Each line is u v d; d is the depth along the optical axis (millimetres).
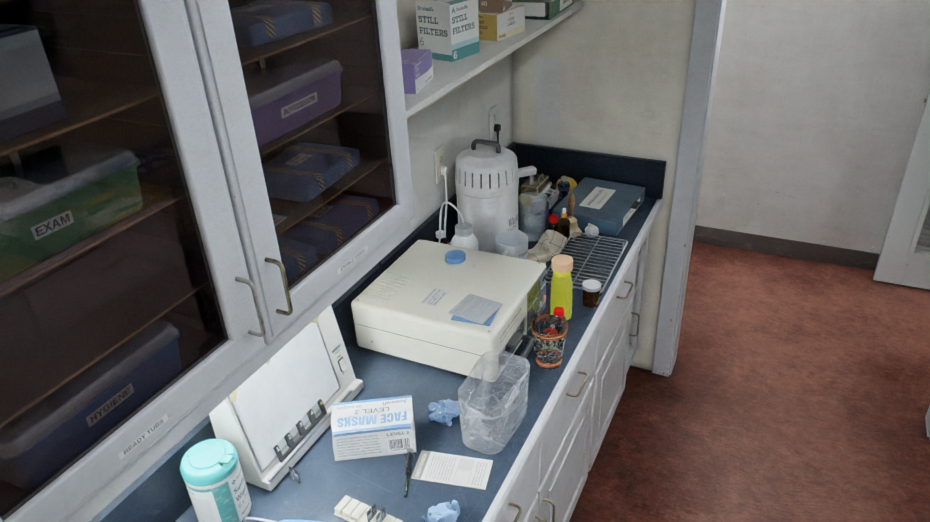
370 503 1513
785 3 3412
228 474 1410
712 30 2375
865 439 2770
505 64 2703
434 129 2271
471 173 2241
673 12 2416
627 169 2746
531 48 2697
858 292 3661
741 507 2513
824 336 3351
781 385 3064
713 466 2683
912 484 2570
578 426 2212
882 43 3320
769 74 3596
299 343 1636
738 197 3973
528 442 1649
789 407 2944
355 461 1621
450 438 1671
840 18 3344
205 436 1528
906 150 3495
